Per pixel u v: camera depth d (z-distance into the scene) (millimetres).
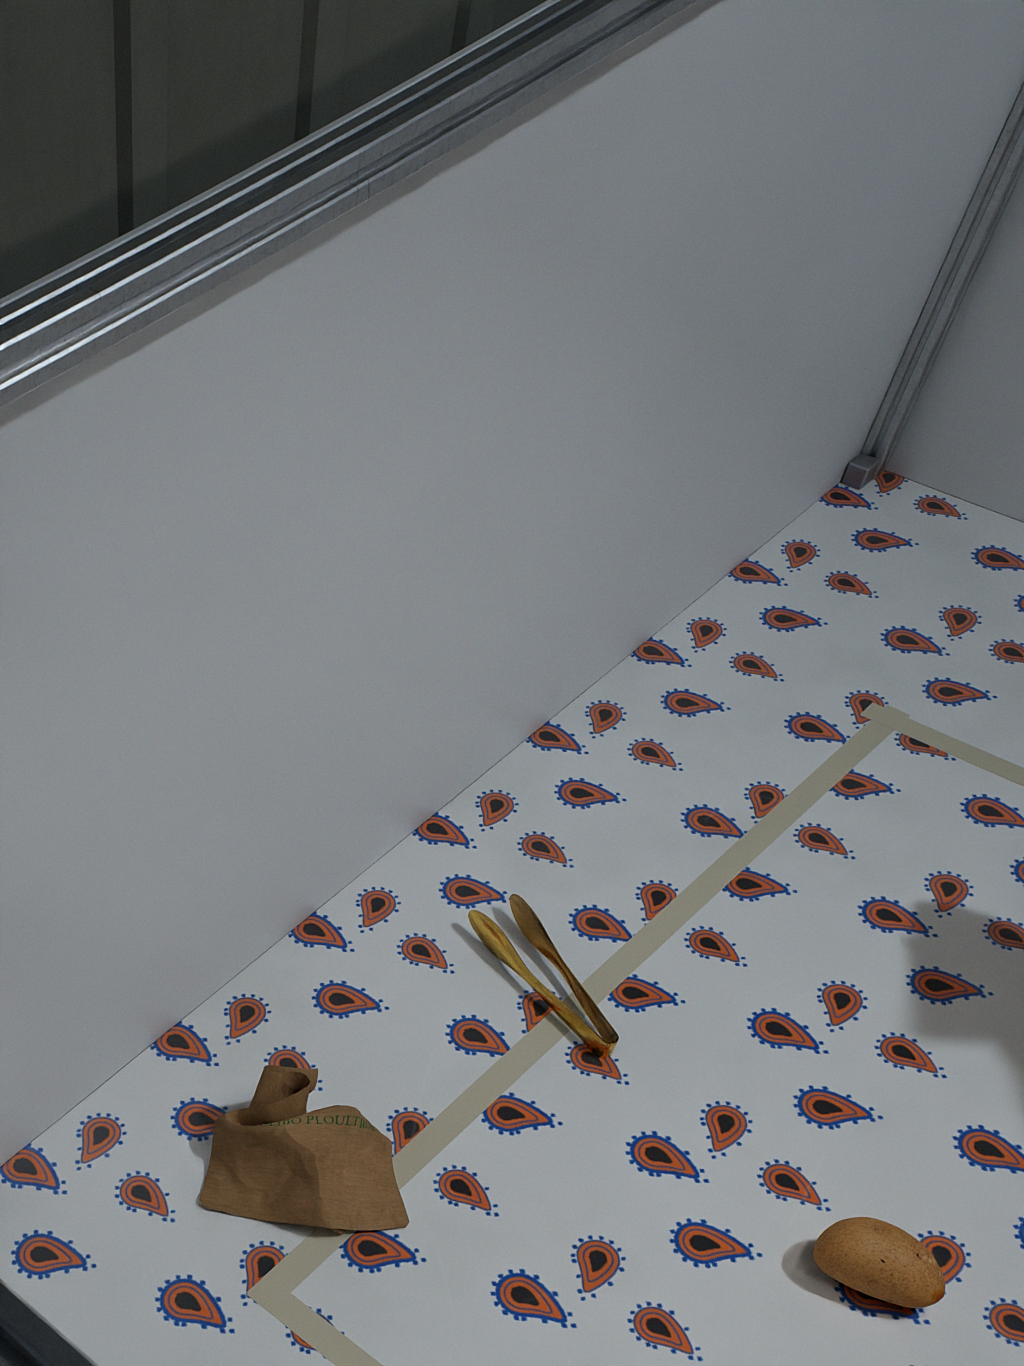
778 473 1780
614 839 1591
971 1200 1325
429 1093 1398
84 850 1156
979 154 1667
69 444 898
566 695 1698
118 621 1026
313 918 1530
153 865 1245
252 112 1076
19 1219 1320
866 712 1701
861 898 1537
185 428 966
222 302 927
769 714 1703
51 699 1020
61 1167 1352
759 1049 1425
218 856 1318
